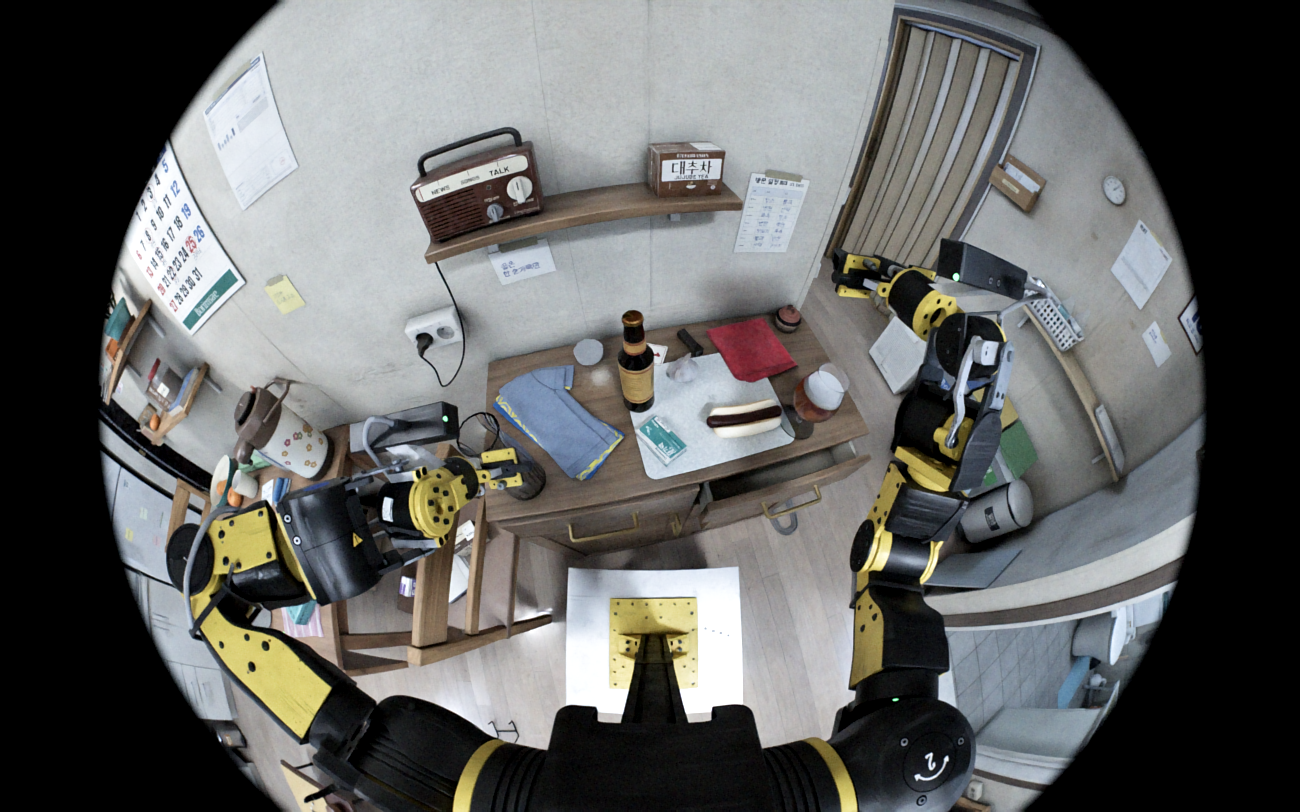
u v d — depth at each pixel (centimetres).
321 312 44.6
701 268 65.0
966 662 79.8
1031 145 43.9
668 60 28.8
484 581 78.0
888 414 155.6
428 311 56.0
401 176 32.6
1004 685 62.6
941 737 7.0
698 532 117.2
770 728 82.5
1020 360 92.8
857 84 30.9
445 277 51.1
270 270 31.0
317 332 47.6
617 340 75.0
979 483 19.1
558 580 117.2
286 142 16.6
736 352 71.4
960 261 14.9
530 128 34.1
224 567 6.9
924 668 12.9
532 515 54.9
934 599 92.3
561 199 43.1
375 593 104.9
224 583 6.4
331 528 15.8
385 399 73.0
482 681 91.5
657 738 13.4
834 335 184.7
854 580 27.1
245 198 17.7
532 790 8.1
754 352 71.4
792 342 75.1
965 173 93.1
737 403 65.8
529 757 10.7
